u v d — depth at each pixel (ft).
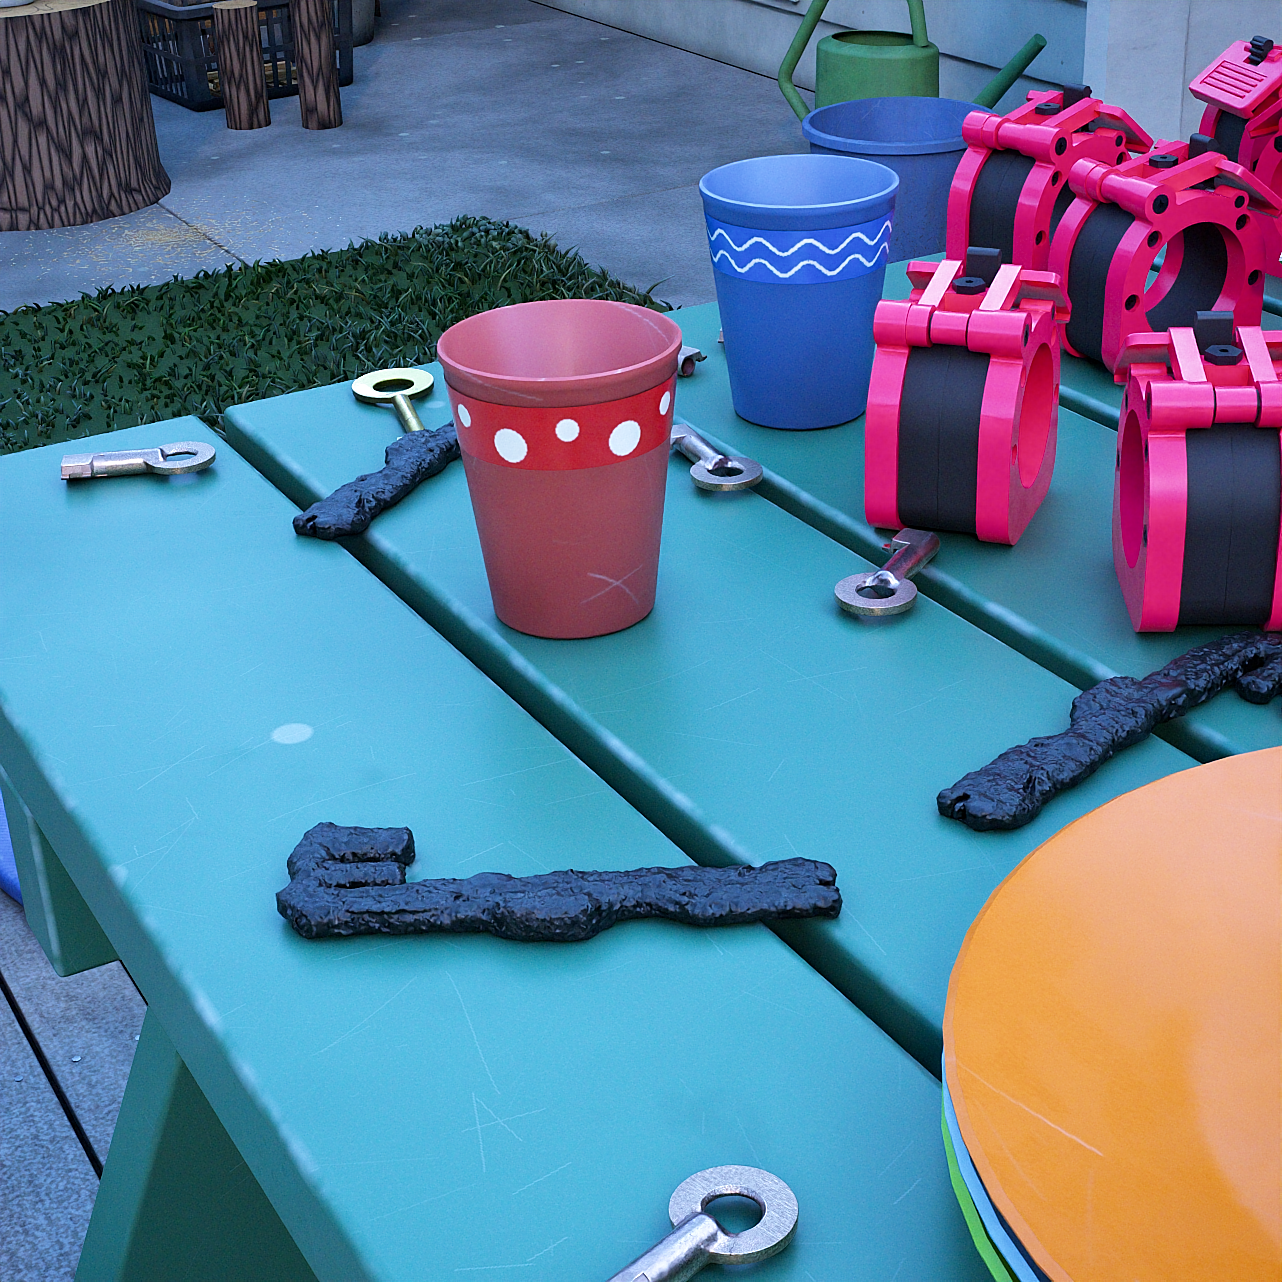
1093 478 2.609
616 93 14.987
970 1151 1.344
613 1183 1.522
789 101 12.864
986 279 2.465
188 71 14.820
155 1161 2.642
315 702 2.177
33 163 12.352
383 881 1.843
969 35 13.210
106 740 2.124
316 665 2.249
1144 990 1.537
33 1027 5.665
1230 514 2.148
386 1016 1.706
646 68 15.660
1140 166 2.870
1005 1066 1.429
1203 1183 1.367
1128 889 1.624
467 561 2.466
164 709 2.176
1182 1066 1.476
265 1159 1.647
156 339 10.631
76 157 12.428
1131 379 2.254
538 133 14.054
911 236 10.408
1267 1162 1.389
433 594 2.410
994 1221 1.324
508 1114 1.593
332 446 2.800
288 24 16.060
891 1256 1.447
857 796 1.975
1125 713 2.028
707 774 2.020
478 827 1.952
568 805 1.980
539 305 2.321
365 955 1.781
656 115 14.368
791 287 2.672
